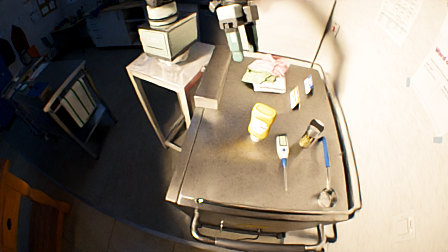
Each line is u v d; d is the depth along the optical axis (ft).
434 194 0.602
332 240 1.862
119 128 5.980
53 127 4.688
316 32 3.176
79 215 3.808
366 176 1.614
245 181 1.663
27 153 4.701
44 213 3.171
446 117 0.611
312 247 1.405
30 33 6.314
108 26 8.171
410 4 0.862
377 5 1.443
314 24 3.049
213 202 1.371
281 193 1.586
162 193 4.669
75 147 5.293
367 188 1.536
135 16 8.280
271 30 3.398
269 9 3.036
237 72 2.697
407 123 1.098
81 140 4.489
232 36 1.203
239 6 1.074
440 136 0.664
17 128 5.430
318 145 1.930
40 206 3.261
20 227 2.612
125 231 3.826
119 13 7.495
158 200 4.528
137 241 3.706
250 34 1.358
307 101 2.374
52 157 4.864
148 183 4.817
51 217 3.182
